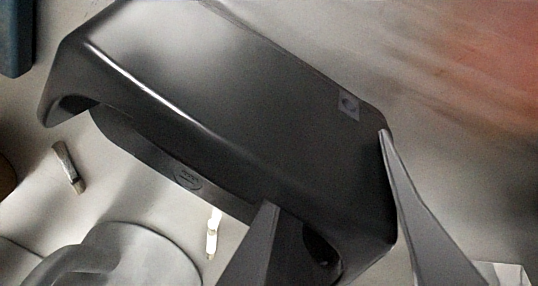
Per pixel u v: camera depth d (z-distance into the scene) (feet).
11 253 0.827
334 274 0.333
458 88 0.395
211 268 0.681
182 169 0.500
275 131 0.304
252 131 0.291
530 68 0.366
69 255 0.484
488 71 0.379
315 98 0.367
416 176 0.462
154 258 0.629
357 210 0.286
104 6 0.472
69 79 0.299
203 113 0.281
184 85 0.295
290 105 0.339
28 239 0.826
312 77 0.392
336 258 0.343
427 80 0.401
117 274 0.591
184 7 0.381
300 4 0.400
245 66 0.350
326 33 0.407
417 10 0.370
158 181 0.606
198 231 0.639
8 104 0.620
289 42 0.425
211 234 0.598
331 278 0.334
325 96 0.378
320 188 0.282
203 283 0.712
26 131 0.641
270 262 0.267
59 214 0.740
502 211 0.452
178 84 0.293
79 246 0.512
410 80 0.406
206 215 0.613
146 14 0.345
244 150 0.273
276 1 0.406
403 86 0.411
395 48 0.394
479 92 0.391
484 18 0.356
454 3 0.358
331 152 0.319
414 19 0.375
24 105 0.610
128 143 0.503
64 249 0.487
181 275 0.643
